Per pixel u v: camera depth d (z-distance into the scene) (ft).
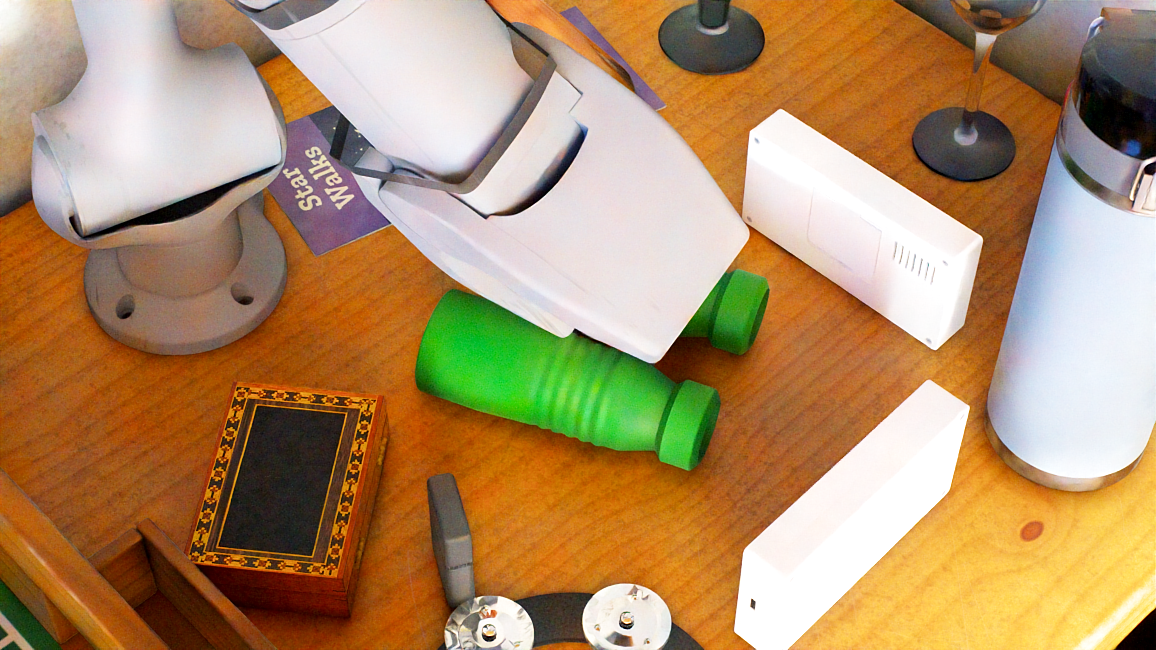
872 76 3.852
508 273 2.361
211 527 3.031
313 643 3.024
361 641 3.026
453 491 2.980
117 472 3.231
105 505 3.188
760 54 3.892
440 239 2.445
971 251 3.256
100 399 3.329
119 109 3.102
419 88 2.261
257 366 3.377
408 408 3.319
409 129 2.303
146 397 3.332
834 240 3.432
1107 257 2.785
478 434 3.284
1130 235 2.740
